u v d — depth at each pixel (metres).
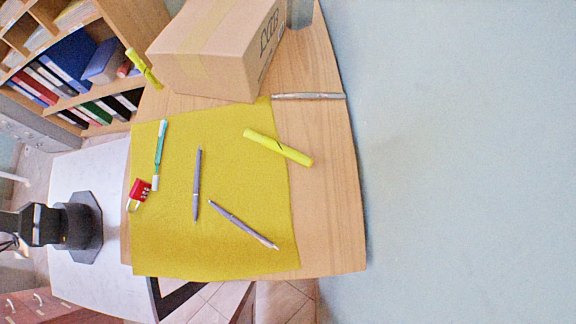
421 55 0.147
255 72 0.294
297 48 0.388
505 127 0.075
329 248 0.271
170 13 0.688
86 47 0.586
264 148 0.314
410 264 0.174
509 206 0.072
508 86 0.068
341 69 0.394
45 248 0.756
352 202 0.293
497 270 0.071
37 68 0.386
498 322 0.056
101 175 0.368
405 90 0.184
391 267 0.214
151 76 0.305
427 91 0.149
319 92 0.339
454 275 0.109
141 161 0.298
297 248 0.268
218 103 0.339
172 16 0.708
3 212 0.110
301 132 0.326
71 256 0.283
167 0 0.616
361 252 0.269
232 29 0.241
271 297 0.857
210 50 0.226
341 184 0.301
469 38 0.088
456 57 0.106
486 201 0.091
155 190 0.279
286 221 0.280
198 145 0.312
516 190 0.068
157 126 0.320
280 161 0.307
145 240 0.257
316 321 0.778
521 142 0.064
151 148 0.307
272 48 0.351
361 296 0.302
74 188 0.350
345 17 0.322
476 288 0.084
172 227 0.268
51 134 0.755
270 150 0.313
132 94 0.862
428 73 0.143
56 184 0.346
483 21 0.072
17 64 0.283
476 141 0.100
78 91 0.656
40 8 0.198
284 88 0.352
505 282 0.062
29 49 0.280
